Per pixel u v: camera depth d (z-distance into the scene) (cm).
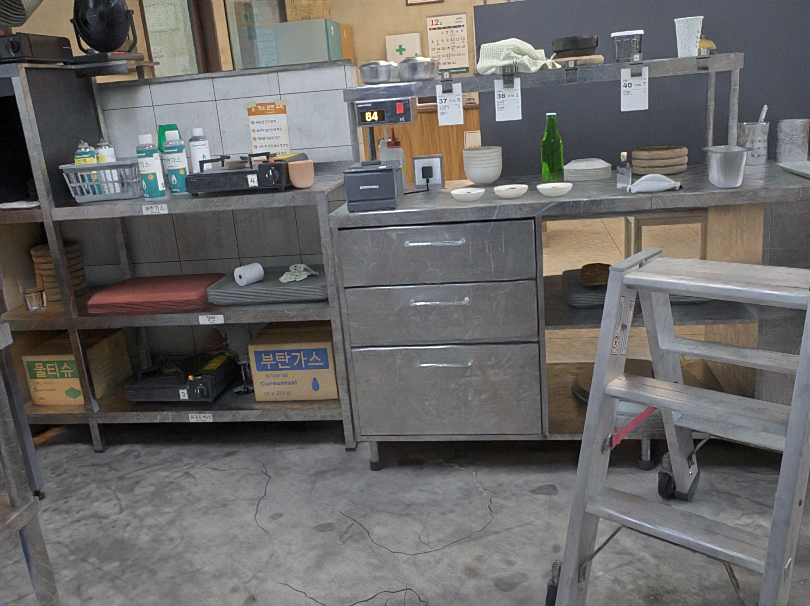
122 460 259.0
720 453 228.8
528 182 240.8
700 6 252.9
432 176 240.4
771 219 194.0
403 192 243.1
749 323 203.6
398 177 216.1
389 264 211.5
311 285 241.7
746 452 228.1
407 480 229.1
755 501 202.3
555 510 206.3
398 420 225.5
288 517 214.4
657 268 159.7
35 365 268.0
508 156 278.5
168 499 230.2
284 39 582.5
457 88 221.9
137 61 262.1
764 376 206.3
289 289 242.9
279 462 247.7
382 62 228.8
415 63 225.9
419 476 230.8
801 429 130.4
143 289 260.7
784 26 250.3
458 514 208.4
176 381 265.1
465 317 212.8
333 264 232.6
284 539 203.8
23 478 129.6
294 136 269.4
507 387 217.1
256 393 257.8
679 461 196.4
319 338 253.2
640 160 232.4
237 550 200.6
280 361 253.2
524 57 214.5
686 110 263.3
